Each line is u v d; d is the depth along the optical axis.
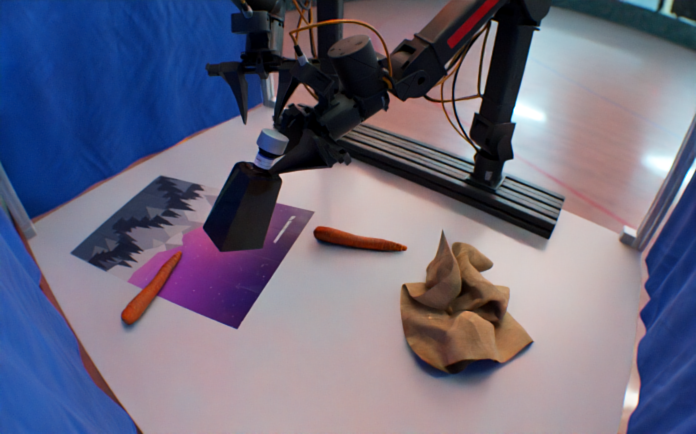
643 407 0.360
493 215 0.729
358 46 0.462
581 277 0.594
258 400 0.437
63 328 0.446
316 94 0.875
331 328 0.528
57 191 0.737
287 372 0.471
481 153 0.724
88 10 0.634
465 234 0.688
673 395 0.305
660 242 0.572
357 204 0.759
